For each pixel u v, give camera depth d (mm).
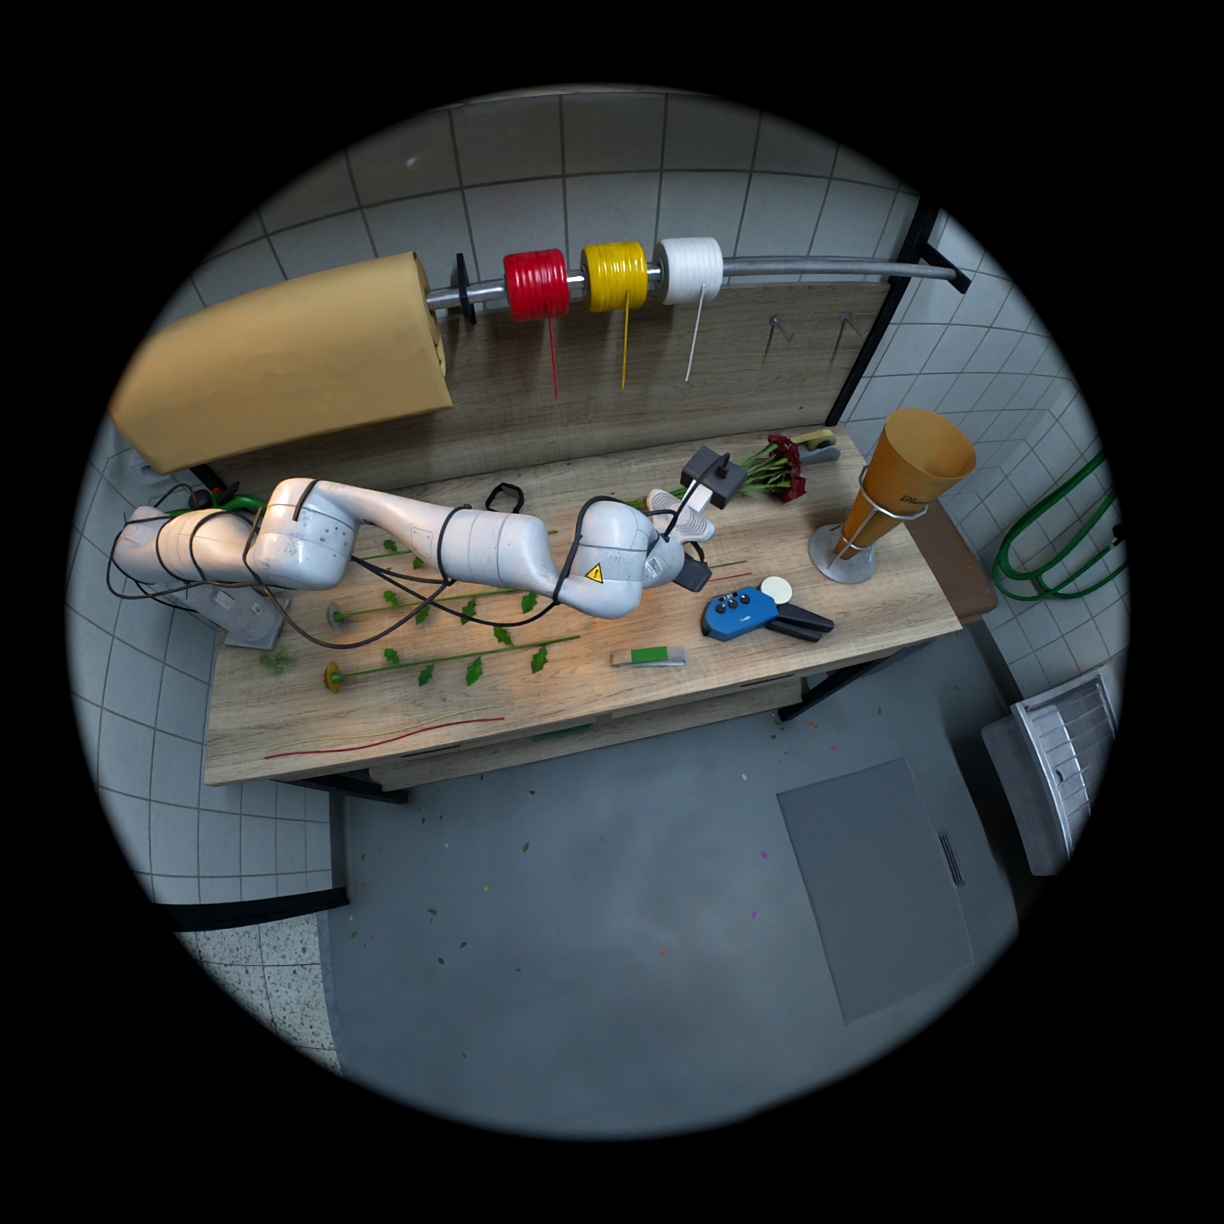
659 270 612
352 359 579
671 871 1477
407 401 661
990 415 1275
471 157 549
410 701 818
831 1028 1246
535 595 907
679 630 878
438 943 1376
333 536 440
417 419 880
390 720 802
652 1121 1132
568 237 683
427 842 1514
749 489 1006
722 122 549
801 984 1314
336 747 780
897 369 1059
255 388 574
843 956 1341
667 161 600
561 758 1641
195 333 497
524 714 808
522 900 1439
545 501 1016
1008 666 1670
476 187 588
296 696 820
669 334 829
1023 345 1019
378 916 1406
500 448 994
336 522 442
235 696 818
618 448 1068
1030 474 1425
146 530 585
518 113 504
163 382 519
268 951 1335
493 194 603
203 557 470
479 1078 1195
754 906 1425
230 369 539
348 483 981
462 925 1402
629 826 1541
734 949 1369
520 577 405
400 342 576
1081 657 1336
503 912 1422
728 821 1545
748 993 1309
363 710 810
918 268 653
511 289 570
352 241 611
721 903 1432
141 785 757
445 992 1311
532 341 789
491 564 404
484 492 1028
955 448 692
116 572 791
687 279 598
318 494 430
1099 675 1220
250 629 824
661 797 1582
